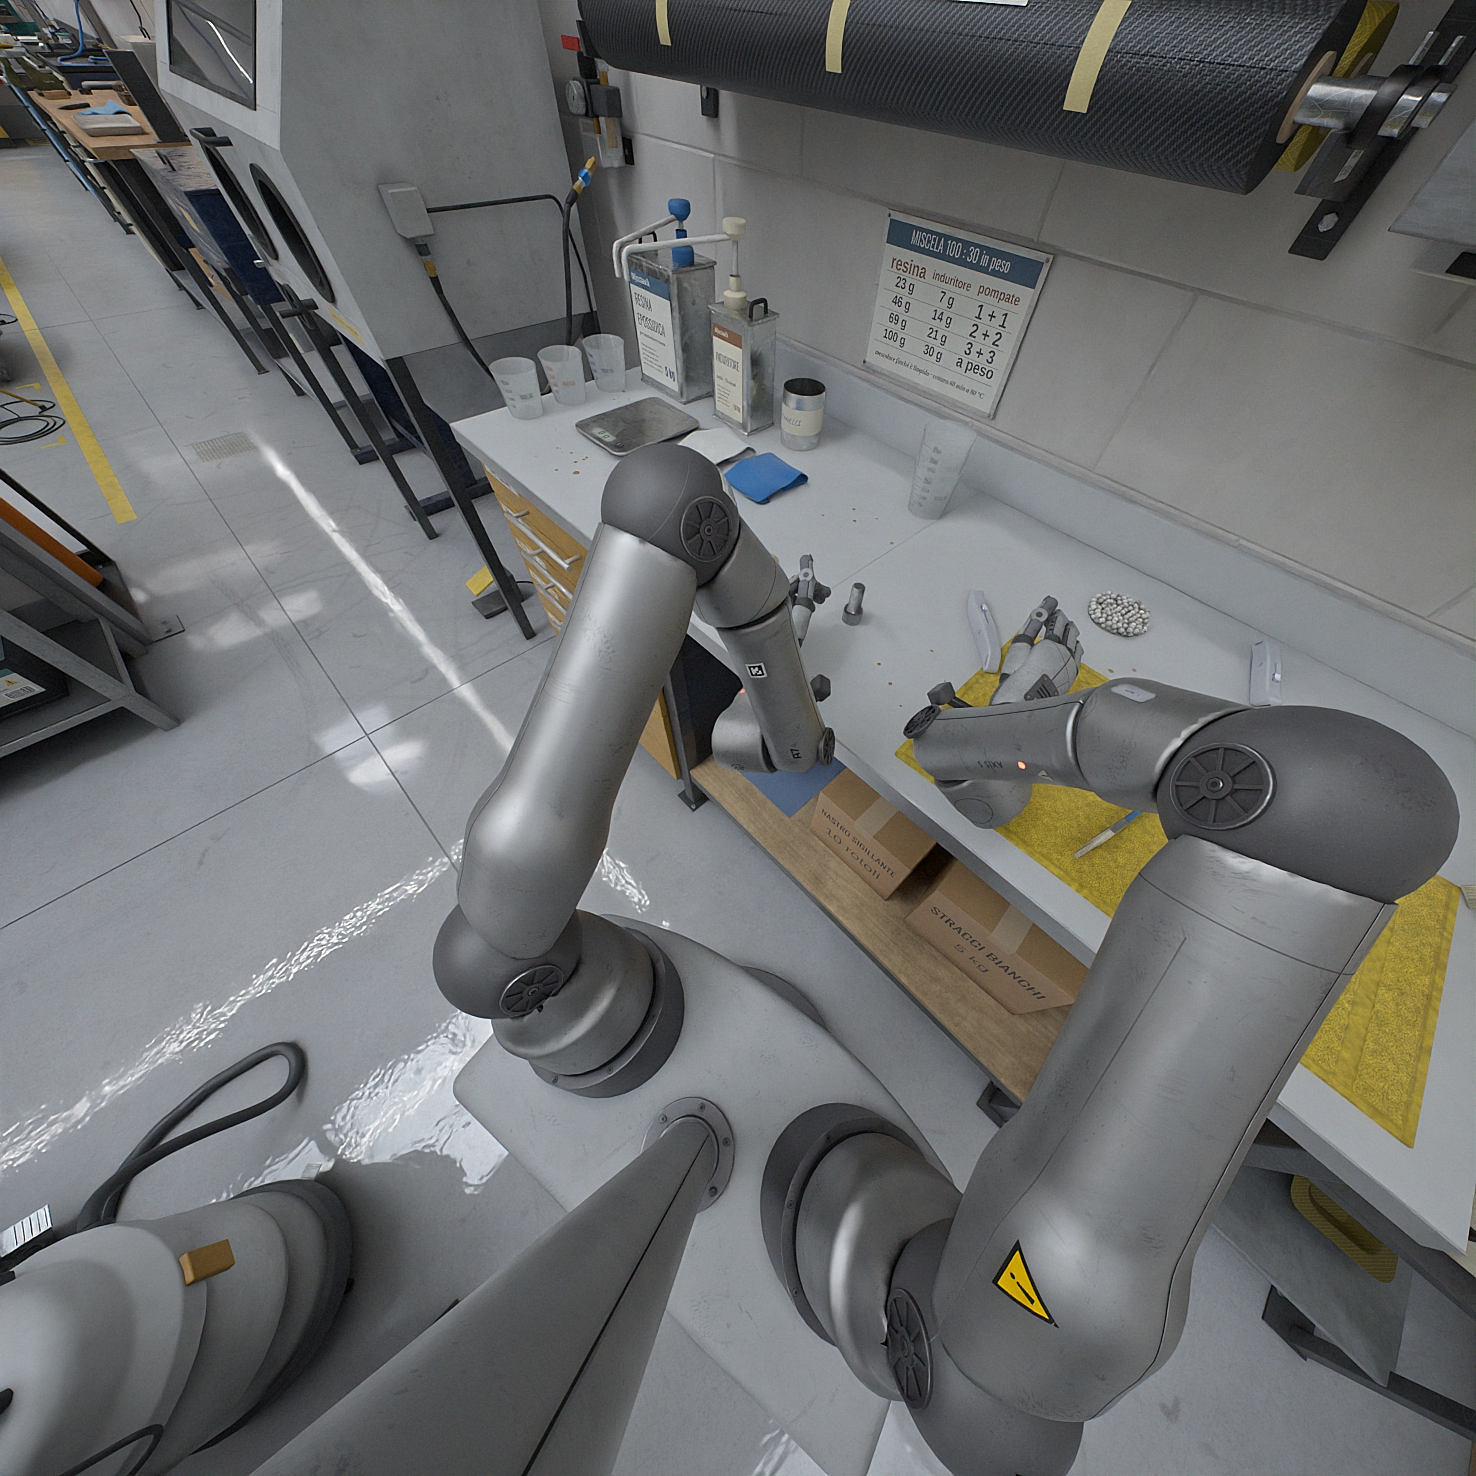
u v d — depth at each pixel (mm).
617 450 1004
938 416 997
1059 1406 245
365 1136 1103
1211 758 230
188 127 1240
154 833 1453
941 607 816
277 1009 1227
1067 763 326
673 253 983
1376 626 720
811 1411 401
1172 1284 232
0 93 5873
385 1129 1111
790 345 1166
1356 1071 473
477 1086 506
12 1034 1174
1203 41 410
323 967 1282
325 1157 1080
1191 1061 222
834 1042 545
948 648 765
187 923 1324
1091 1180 241
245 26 1254
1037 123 505
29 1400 567
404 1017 1230
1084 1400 242
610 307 1531
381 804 1537
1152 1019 232
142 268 3915
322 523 2277
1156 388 759
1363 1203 656
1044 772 353
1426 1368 986
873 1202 381
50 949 1275
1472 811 647
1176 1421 934
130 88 2258
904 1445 903
